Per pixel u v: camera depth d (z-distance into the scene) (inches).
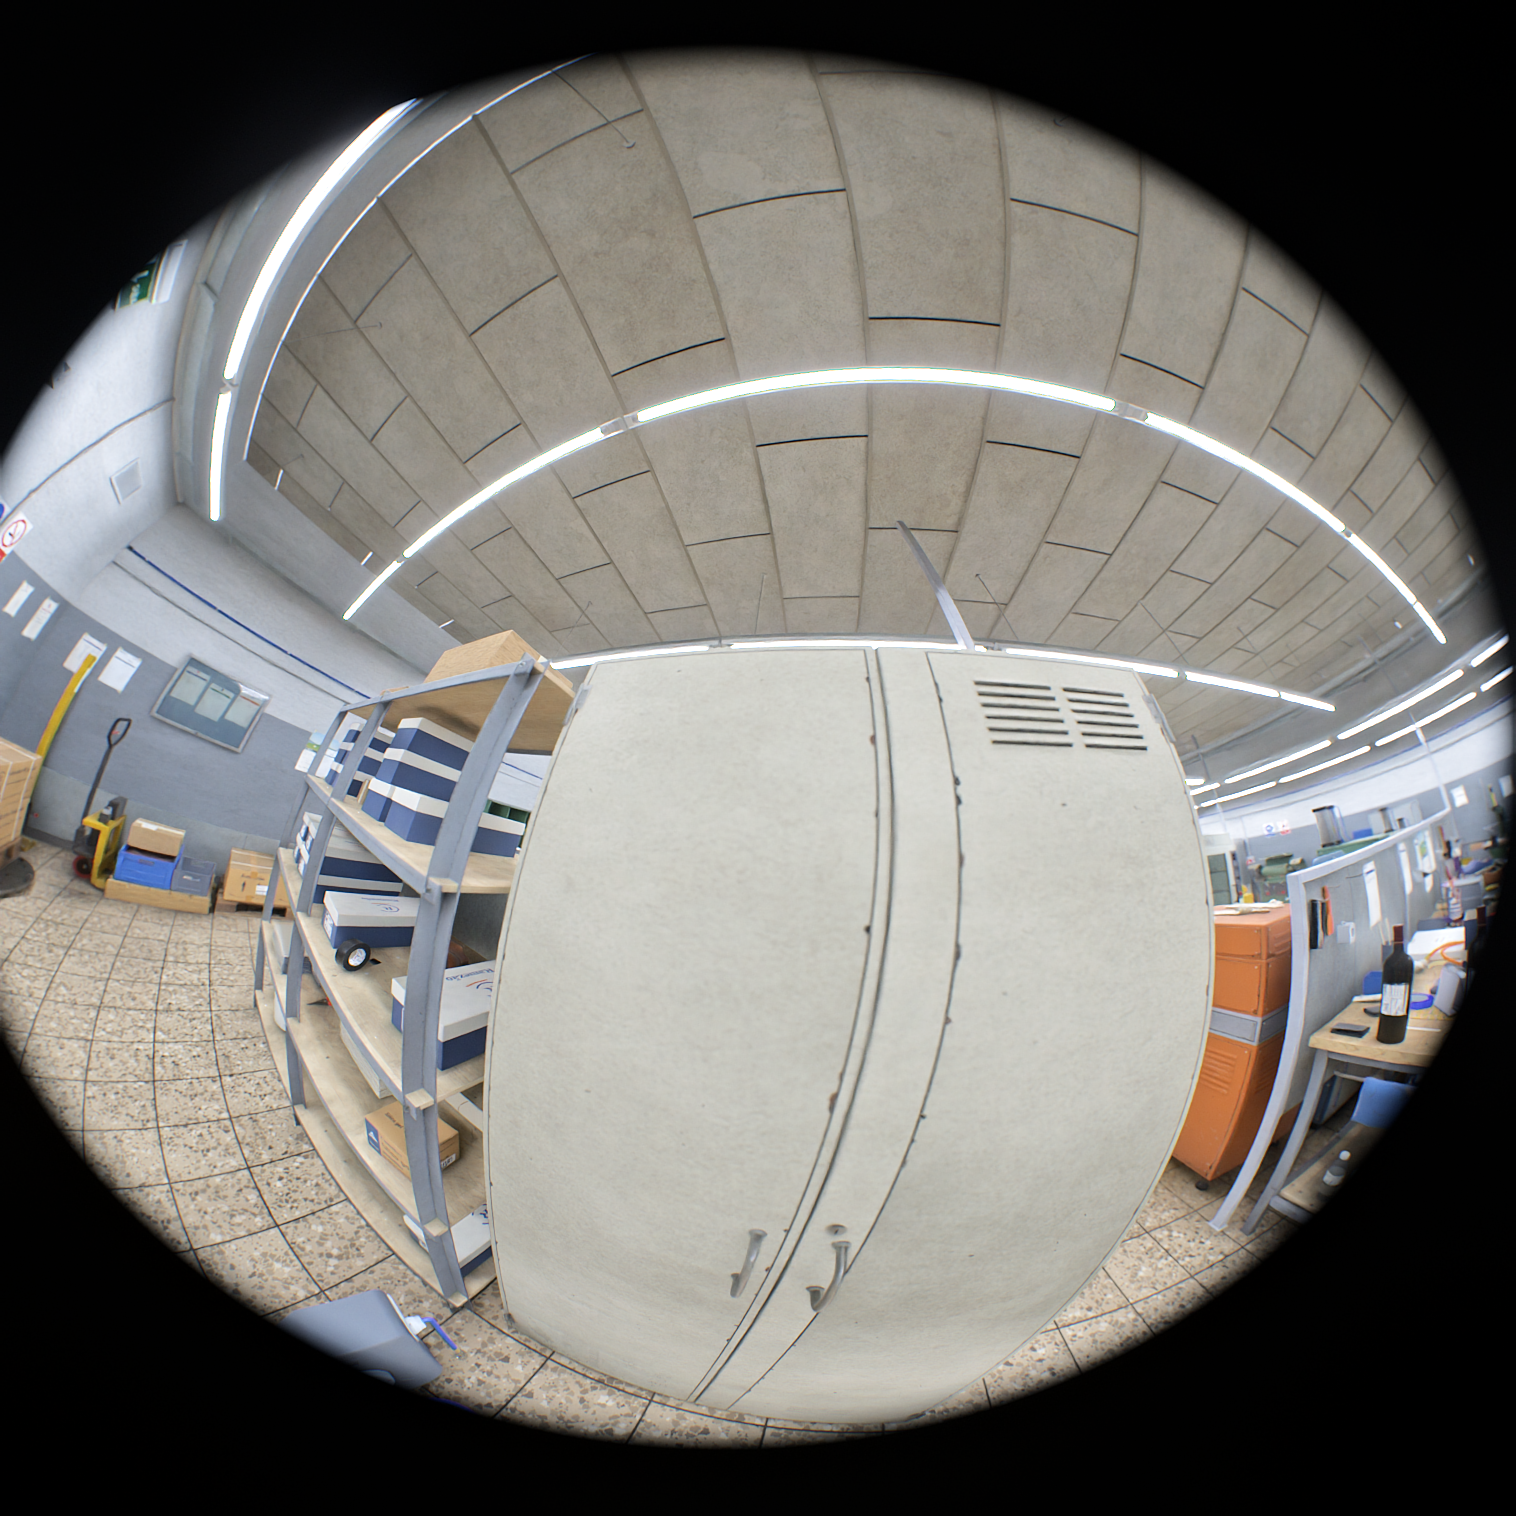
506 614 100.15
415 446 33.56
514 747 41.69
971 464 34.88
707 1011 8.59
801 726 13.26
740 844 11.52
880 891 9.42
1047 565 48.49
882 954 8.65
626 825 13.05
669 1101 6.74
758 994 8.60
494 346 17.97
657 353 24.79
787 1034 7.60
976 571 58.59
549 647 121.02
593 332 19.68
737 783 12.75
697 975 9.38
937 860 9.33
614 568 78.50
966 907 8.21
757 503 55.93
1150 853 6.14
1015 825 8.91
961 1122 3.97
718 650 16.74
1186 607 34.38
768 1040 7.61
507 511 57.57
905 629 85.67
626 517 61.92
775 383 17.20
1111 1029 3.72
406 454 34.70
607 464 47.61
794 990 8.41
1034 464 29.08
